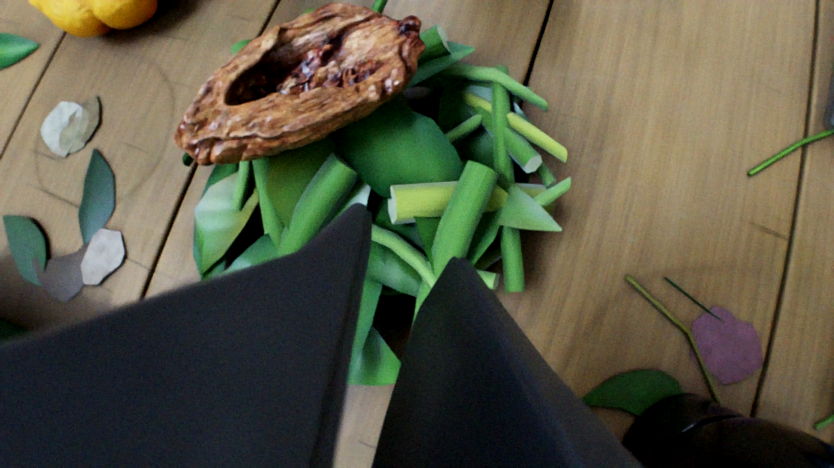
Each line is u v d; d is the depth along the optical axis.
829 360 0.154
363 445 0.165
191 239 0.188
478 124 0.170
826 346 0.155
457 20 0.197
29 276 0.191
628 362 0.162
